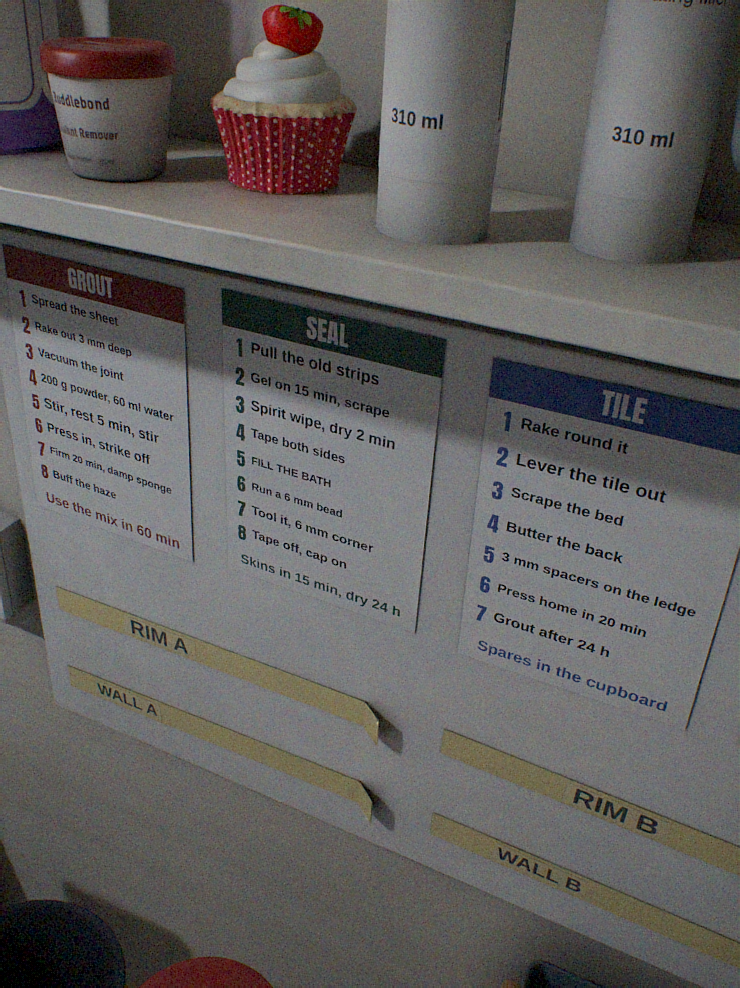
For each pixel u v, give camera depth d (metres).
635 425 0.498
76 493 0.723
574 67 0.445
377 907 0.815
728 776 0.575
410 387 0.549
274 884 0.869
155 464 0.670
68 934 0.752
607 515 0.529
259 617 0.697
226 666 0.737
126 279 0.606
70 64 0.419
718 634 0.534
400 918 0.807
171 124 0.555
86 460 0.701
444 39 0.351
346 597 0.647
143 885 0.977
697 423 0.483
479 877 0.719
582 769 0.624
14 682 0.910
